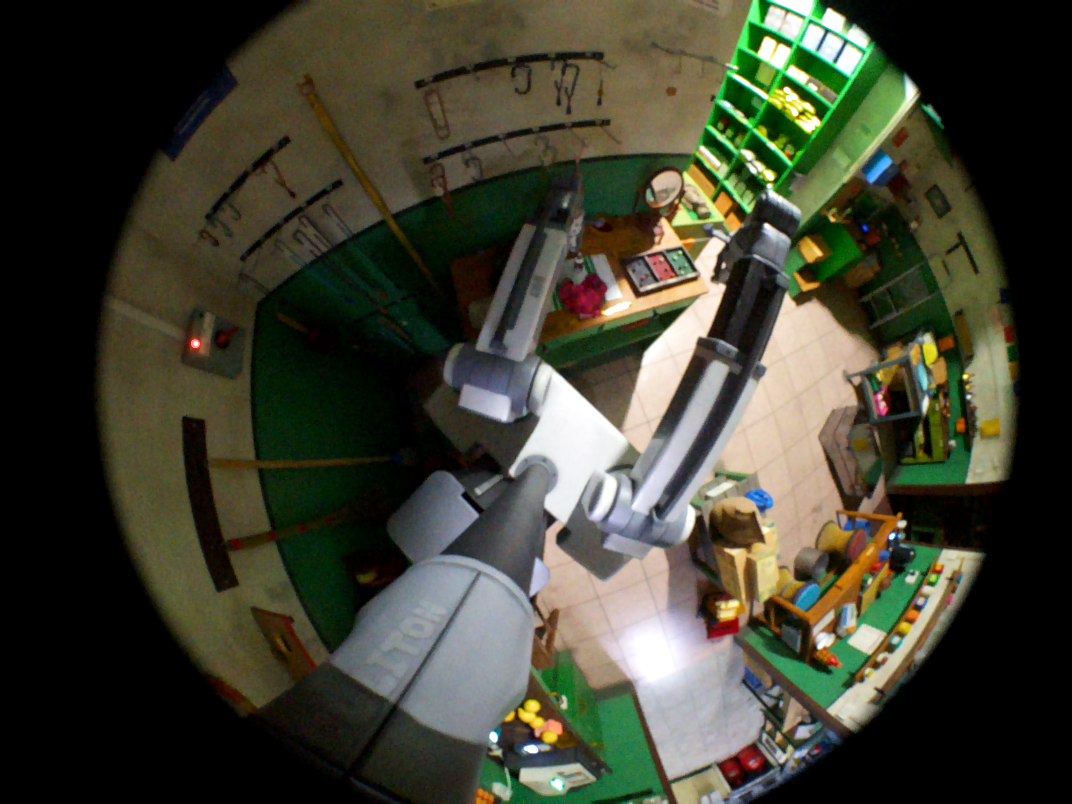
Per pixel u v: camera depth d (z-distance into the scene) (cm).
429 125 42.5
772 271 27.8
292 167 31.7
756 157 129.0
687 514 38.2
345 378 112.1
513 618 6.8
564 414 58.9
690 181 127.7
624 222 98.7
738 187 161.2
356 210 55.4
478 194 70.7
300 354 82.0
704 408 32.9
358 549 77.7
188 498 19.4
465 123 45.8
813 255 145.6
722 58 30.5
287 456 62.2
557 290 92.4
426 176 56.9
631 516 37.6
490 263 95.3
